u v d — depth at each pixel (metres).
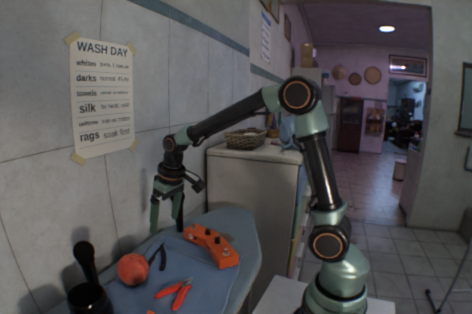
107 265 0.615
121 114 0.629
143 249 0.702
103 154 0.587
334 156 5.806
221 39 1.145
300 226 1.348
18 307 0.349
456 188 2.012
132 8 0.590
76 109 0.491
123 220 0.675
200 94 1.029
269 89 0.392
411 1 1.784
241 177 1.081
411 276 1.553
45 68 0.398
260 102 0.410
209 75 1.082
